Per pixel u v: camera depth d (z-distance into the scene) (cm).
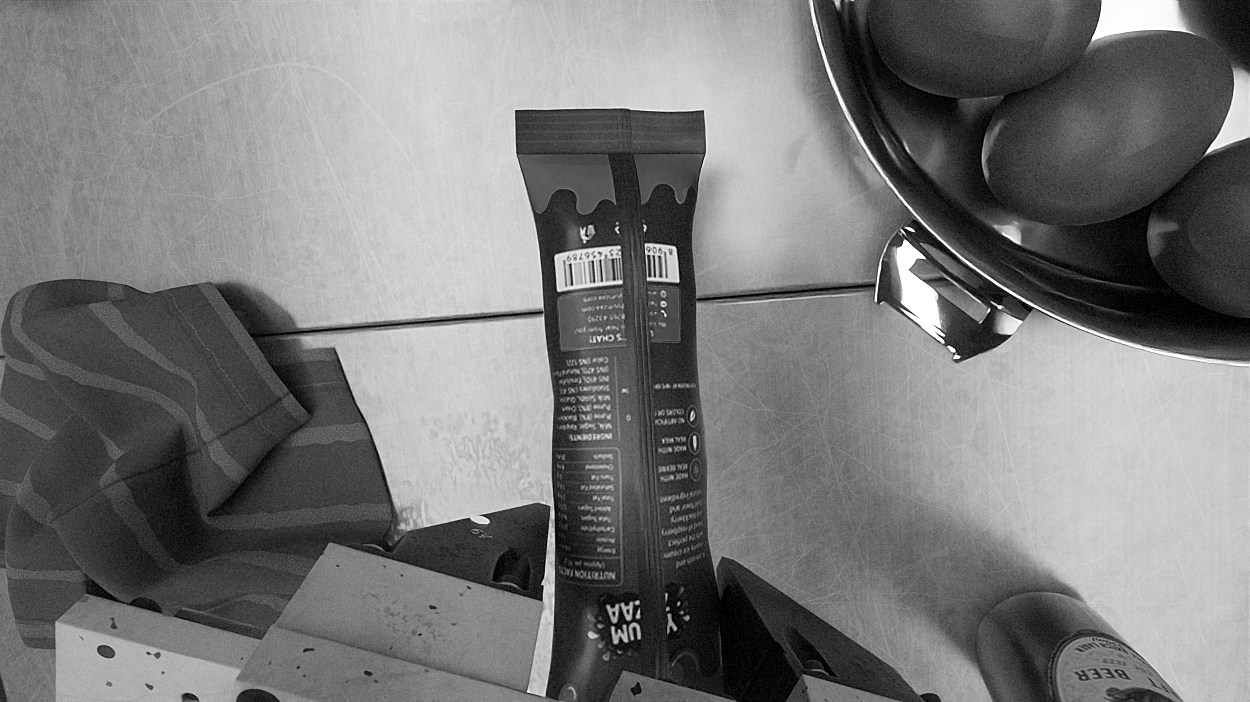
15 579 32.7
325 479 33.2
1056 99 20.1
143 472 31.6
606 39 27.8
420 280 30.9
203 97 31.6
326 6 29.8
